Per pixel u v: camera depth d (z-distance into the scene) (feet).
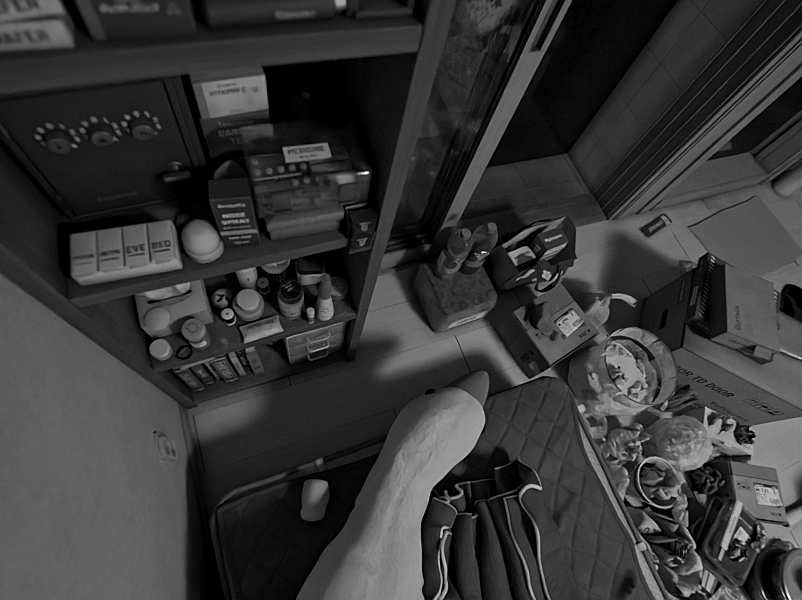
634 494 4.896
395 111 1.914
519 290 5.959
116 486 2.496
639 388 5.029
